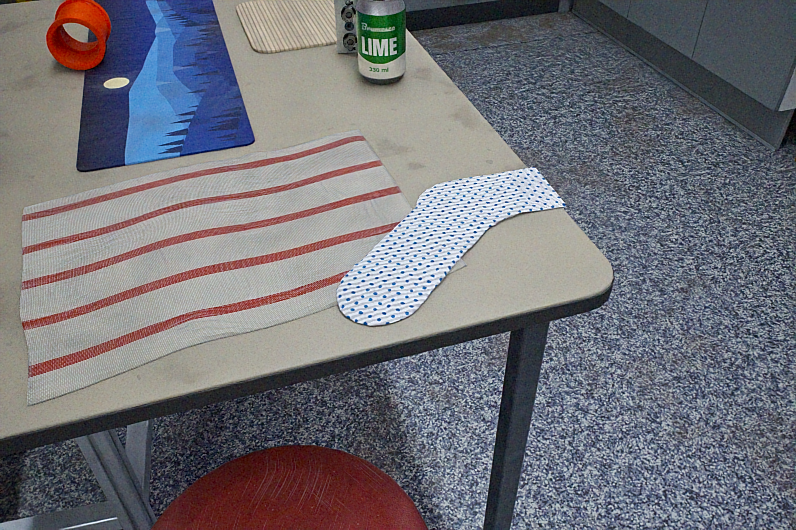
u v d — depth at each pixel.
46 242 0.669
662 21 2.489
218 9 1.167
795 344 1.549
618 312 1.635
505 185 0.733
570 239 0.665
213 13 1.143
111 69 0.975
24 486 1.293
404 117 0.861
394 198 0.720
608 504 1.250
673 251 1.811
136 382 0.533
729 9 2.171
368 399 1.442
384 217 0.695
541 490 1.273
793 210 1.947
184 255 0.652
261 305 0.596
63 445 1.363
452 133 0.828
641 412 1.408
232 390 0.538
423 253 0.642
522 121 2.369
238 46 1.042
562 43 2.891
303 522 0.738
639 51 2.756
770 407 1.414
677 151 2.203
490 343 1.562
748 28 2.113
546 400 1.435
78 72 0.976
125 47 1.036
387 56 0.898
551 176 2.098
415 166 0.771
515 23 3.072
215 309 0.593
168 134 0.828
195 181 0.751
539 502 1.254
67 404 0.517
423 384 1.472
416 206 0.705
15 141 0.826
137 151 0.798
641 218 1.926
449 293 0.607
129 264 0.642
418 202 0.710
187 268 0.637
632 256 1.797
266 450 0.820
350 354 0.556
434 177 0.753
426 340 0.572
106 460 0.994
